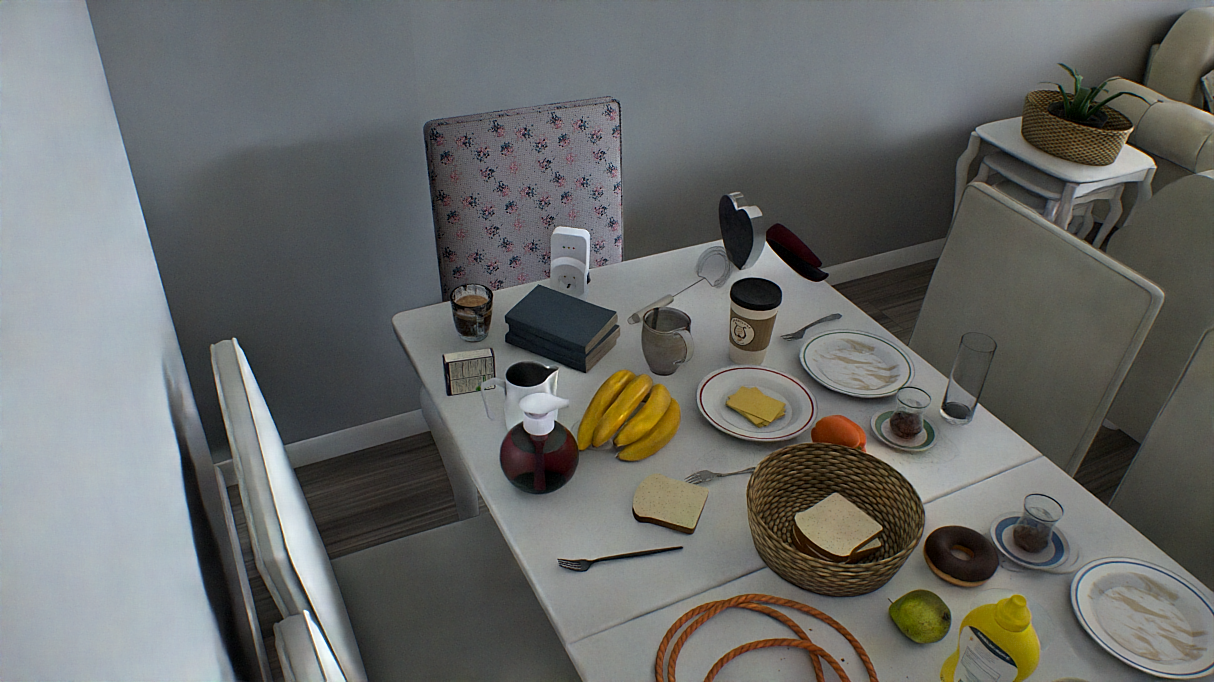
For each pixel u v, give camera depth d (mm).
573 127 2215
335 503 2456
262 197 2125
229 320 2252
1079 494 1475
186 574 880
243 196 2104
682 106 2732
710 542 1371
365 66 2071
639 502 1414
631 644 1220
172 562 784
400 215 2310
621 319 1841
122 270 1066
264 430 1244
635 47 2557
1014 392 1874
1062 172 2860
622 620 1254
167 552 766
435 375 1676
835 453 1430
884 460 1528
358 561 1703
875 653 1219
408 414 2650
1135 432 2572
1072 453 1778
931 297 2053
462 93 2403
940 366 2052
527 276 2338
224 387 1303
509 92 2461
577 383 1670
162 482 887
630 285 1946
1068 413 1769
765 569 1331
